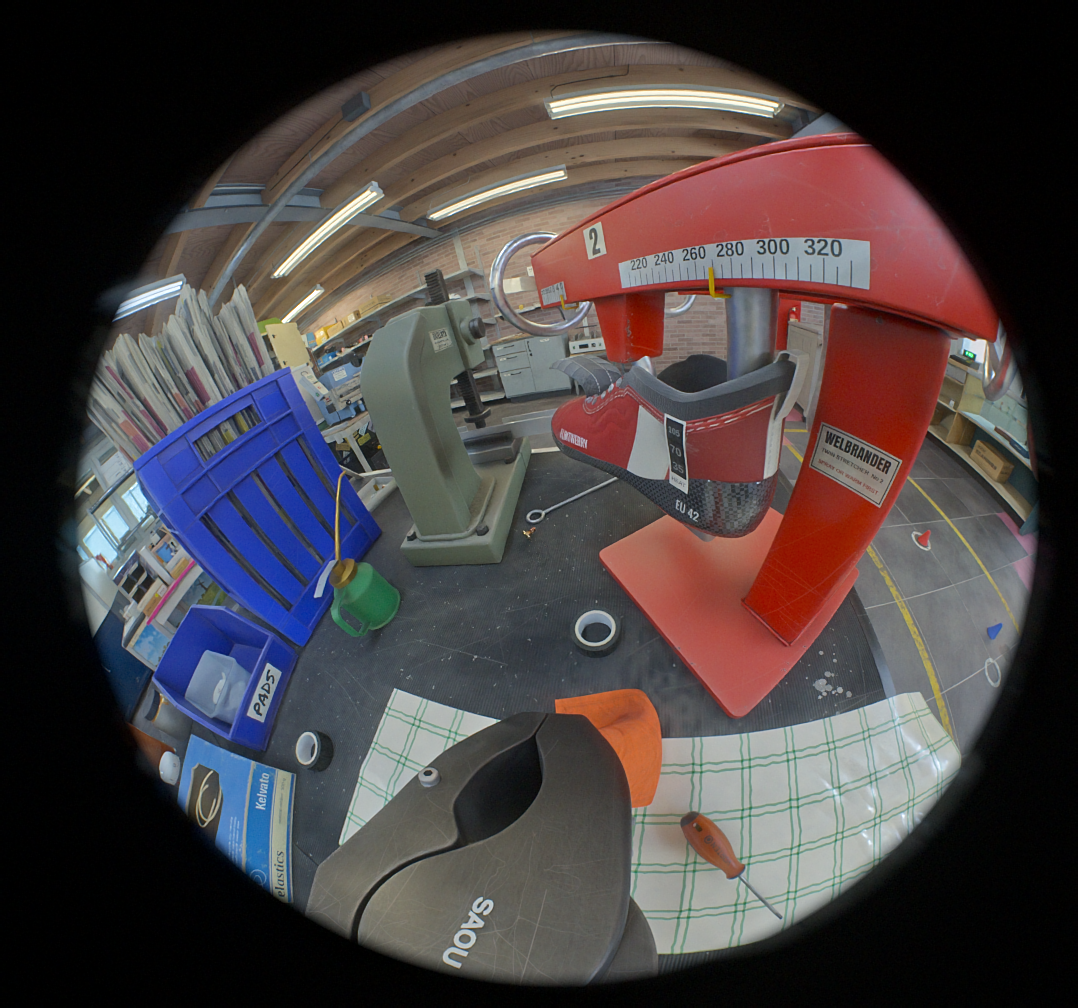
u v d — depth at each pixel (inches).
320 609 15.19
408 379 11.54
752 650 9.21
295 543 13.95
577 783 2.20
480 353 19.98
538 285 8.90
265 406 11.47
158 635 21.64
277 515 12.76
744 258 2.81
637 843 5.06
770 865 2.96
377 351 11.77
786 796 4.73
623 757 5.34
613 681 10.20
